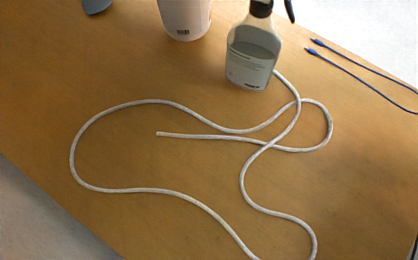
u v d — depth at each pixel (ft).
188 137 1.856
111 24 2.204
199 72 2.022
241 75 1.792
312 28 3.031
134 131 1.916
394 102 1.852
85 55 2.130
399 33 2.954
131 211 1.756
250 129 1.842
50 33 2.220
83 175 1.845
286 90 1.939
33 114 2.006
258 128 1.844
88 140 1.917
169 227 1.713
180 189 1.779
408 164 1.733
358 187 1.712
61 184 1.835
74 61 2.120
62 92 2.045
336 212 1.677
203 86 1.987
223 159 1.821
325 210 1.685
